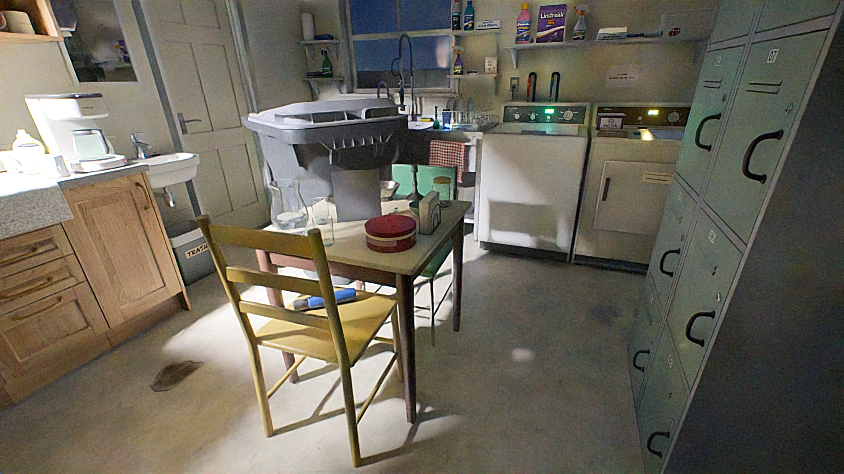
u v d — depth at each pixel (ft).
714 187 3.292
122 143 7.462
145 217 6.255
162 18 8.071
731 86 3.242
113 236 5.849
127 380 5.606
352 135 6.757
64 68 6.472
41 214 4.882
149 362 5.959
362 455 4.424
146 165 6.037
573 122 9.207
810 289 2.487
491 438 4.603
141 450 4.533
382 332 6.564
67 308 5.428
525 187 8.396
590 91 9.453
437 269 5.724
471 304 7.325
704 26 8.161
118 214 5.872
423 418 4.890
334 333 3.524
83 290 5.570
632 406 5.010
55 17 5.564
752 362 2.814
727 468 3.247
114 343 6.264
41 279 5.103
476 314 7.014
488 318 6.891
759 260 2.532
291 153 6.561
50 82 6.327
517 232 8.896
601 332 6.461
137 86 7.574
